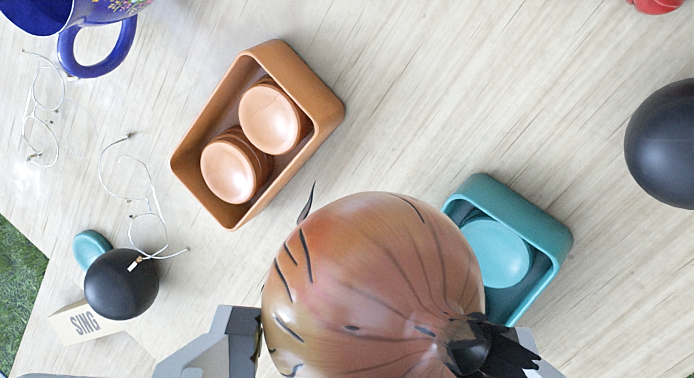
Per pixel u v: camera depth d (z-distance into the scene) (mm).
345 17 518
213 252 692
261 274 671
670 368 501
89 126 710
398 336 206
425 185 540
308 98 522
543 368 213
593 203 480
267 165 594
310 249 214
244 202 594
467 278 221
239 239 667
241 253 673
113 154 709
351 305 204
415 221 218
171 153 601
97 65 567
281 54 534
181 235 706
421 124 521
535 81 467
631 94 441
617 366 521
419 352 207
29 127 759
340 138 563
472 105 495
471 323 197
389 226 213
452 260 217
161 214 691
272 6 546
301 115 533
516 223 472
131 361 1174
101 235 770
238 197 593
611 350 518
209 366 216
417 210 223
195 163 628
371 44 516
